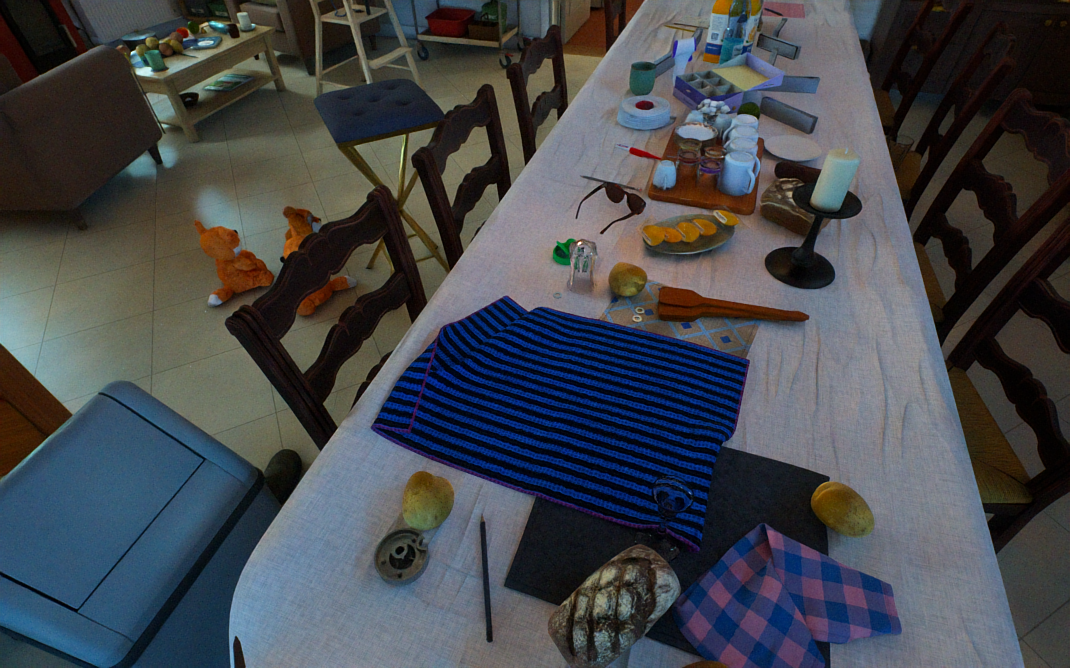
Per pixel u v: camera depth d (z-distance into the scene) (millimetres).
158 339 2194
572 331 1111
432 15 4430
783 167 1486
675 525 799
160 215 2858
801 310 1149
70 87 2591
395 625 722
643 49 2330
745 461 887
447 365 1038
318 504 828
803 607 718
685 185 1484
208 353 2134
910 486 843
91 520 831
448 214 1403
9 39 3529
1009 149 3237
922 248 1797
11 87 2972
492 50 4650
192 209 2895
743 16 1943
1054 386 1953
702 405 966
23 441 1722
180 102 3312
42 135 2466
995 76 1697
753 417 954
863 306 1147
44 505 799
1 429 1657
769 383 1009
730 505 833
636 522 808
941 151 1896
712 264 1267
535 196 1468
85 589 801
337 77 4250
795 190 1153
